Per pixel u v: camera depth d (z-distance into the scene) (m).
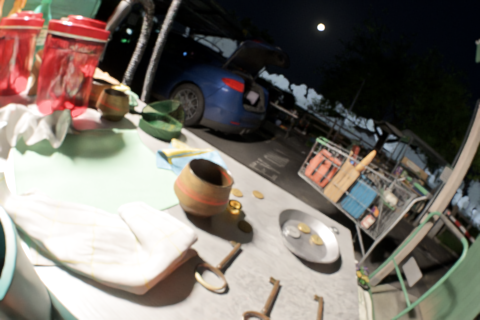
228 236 0.232
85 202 0.168
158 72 3.071
